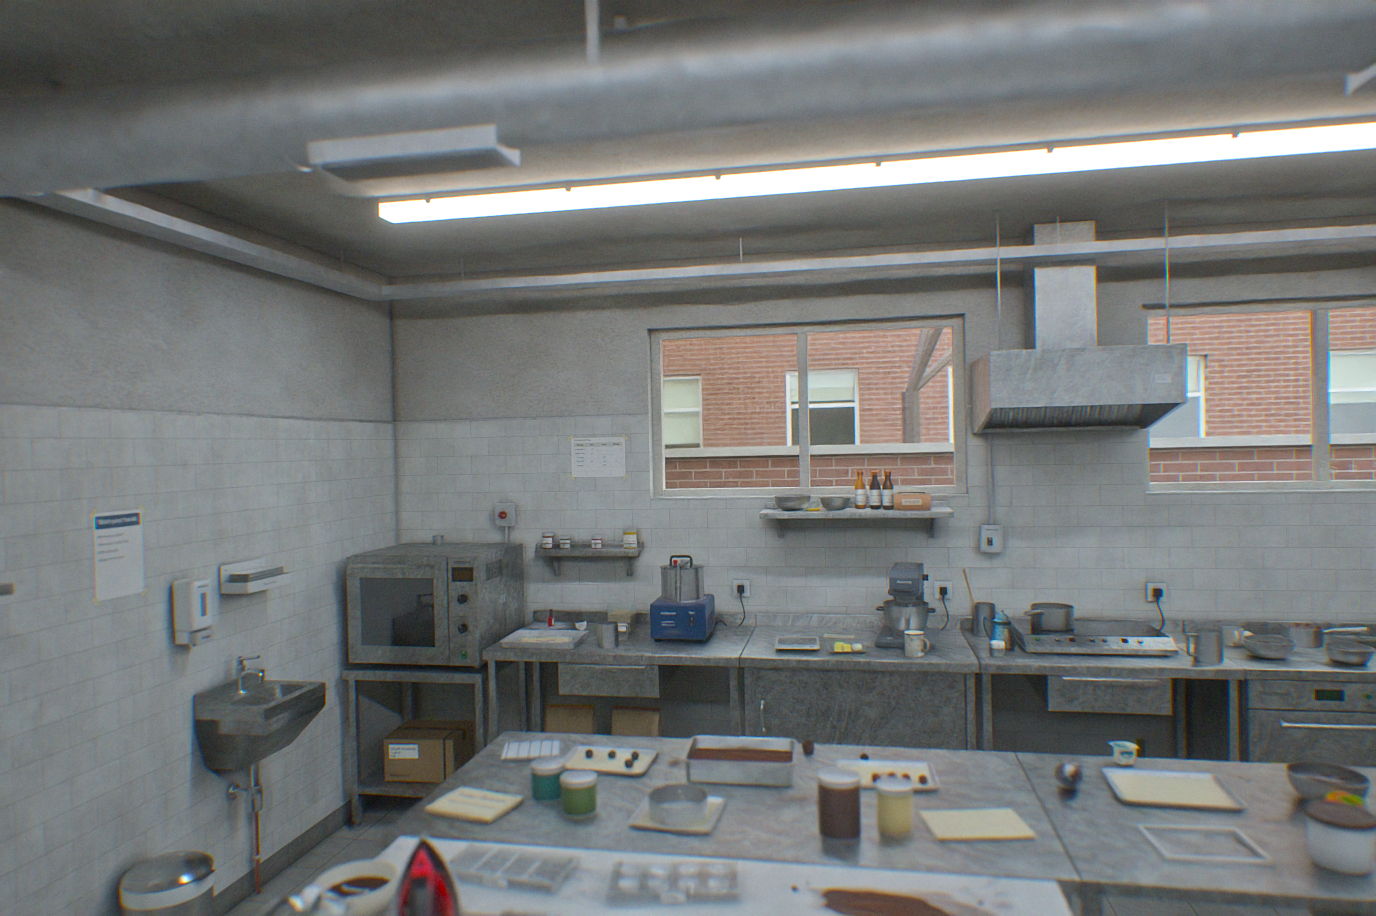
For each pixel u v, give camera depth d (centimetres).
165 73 226.5
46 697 281.3
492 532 488.7
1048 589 433.6
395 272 483.8
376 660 433.4
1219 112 270.6
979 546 439.5
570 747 278.8
